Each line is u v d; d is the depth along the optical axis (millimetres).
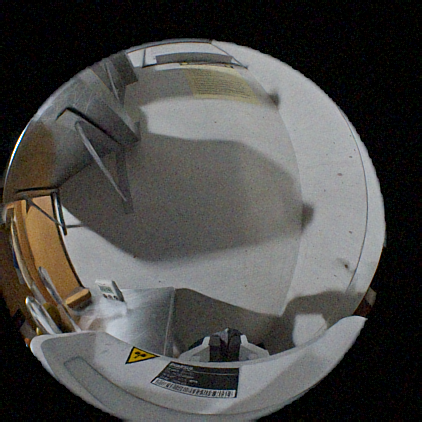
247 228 280
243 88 148
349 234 96
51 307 114
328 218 166
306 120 99
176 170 240
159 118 197
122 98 154
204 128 210
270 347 404
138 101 170
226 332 76
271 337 426
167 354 129
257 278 327
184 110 191
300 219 275
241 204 264
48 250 363
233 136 215
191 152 229
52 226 247
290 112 129
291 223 279
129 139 192
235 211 268
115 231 275
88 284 328
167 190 252
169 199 258
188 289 328
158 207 262
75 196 240
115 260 298
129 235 279
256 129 204
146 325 181
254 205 264
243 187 252
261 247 296
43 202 287
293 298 322
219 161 235
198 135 216
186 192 255
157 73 120
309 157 168
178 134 214
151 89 155
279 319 394
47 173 118
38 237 338
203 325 387
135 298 261
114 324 176
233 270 313
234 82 139
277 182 246
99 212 259
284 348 278
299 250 305
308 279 253
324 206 174
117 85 110
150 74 119
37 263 396
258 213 270
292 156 220
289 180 243
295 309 296
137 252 292
